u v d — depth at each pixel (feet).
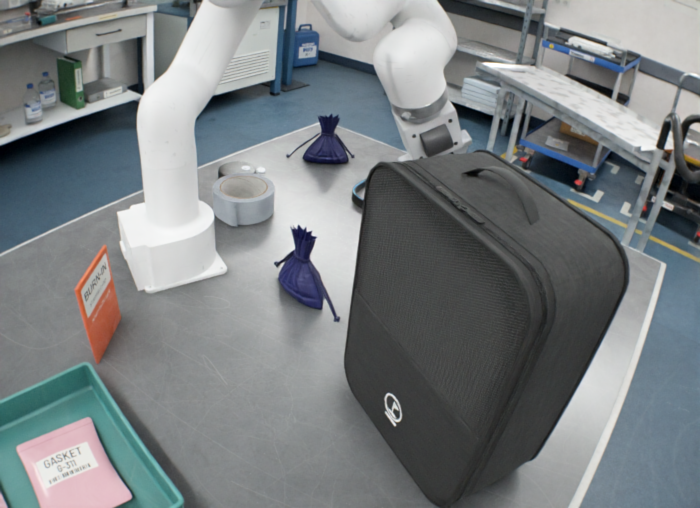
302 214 3.084
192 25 2.276
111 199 8.246
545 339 1.166
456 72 14.344
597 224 1.313
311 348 2.183
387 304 1.626
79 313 2.144
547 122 12.225
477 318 1.244
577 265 1.169
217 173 3.408
